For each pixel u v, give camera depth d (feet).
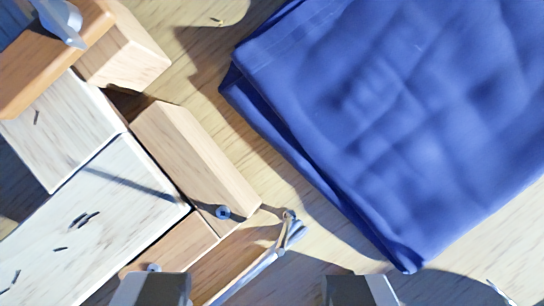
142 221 0.697
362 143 0.805
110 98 0.895
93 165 0.701
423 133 0.790
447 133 0.786
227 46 0.856
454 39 0.775
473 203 0.778
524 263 0.814
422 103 0.786
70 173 0.708
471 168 0.792
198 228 0.710
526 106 0.759
